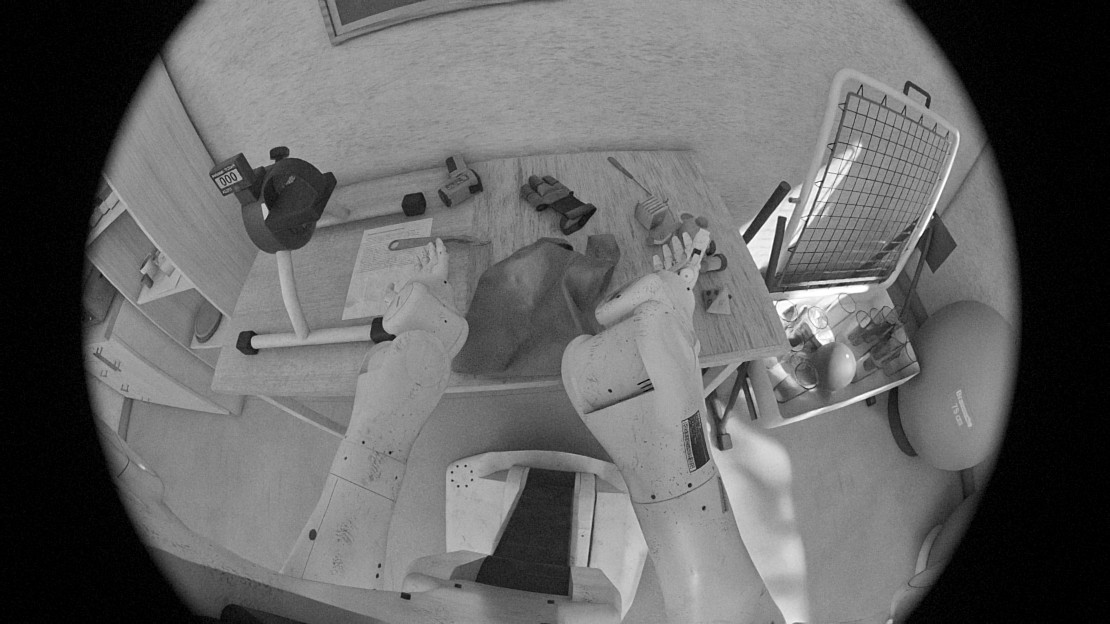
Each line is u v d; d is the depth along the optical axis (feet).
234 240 2.658
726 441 3.701
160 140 1.392
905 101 1.478
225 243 2.521
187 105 1.597
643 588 2.995
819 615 2.352
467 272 2.229
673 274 1.274
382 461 1.020
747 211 3.664
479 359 1.863
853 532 2.884
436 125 2.580
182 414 3.998
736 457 3.703
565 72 2.300
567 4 1.829
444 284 1.634
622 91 2.455
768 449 3.705
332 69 1.951
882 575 2.356
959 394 2.020
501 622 0.425
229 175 1.187
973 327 2.036
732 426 3.913
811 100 2.354
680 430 0.782
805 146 2.826
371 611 0.302
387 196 2.720
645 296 1.023
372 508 0.930
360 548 0.833
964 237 2.970
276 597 0.219
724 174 3.205
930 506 2.647
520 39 2.043
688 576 0.698
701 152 2.979
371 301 2.141
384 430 1.069
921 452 2.641
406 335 1.213
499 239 2.359
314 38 1.679
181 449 3.632
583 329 1.749
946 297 3.617
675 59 2.196
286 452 3.838
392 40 1.887
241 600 0.177
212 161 2.175
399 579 3.069
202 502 3.203
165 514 0.299
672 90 2.438
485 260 2.266
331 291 2.209
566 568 1.214
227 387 1.814
